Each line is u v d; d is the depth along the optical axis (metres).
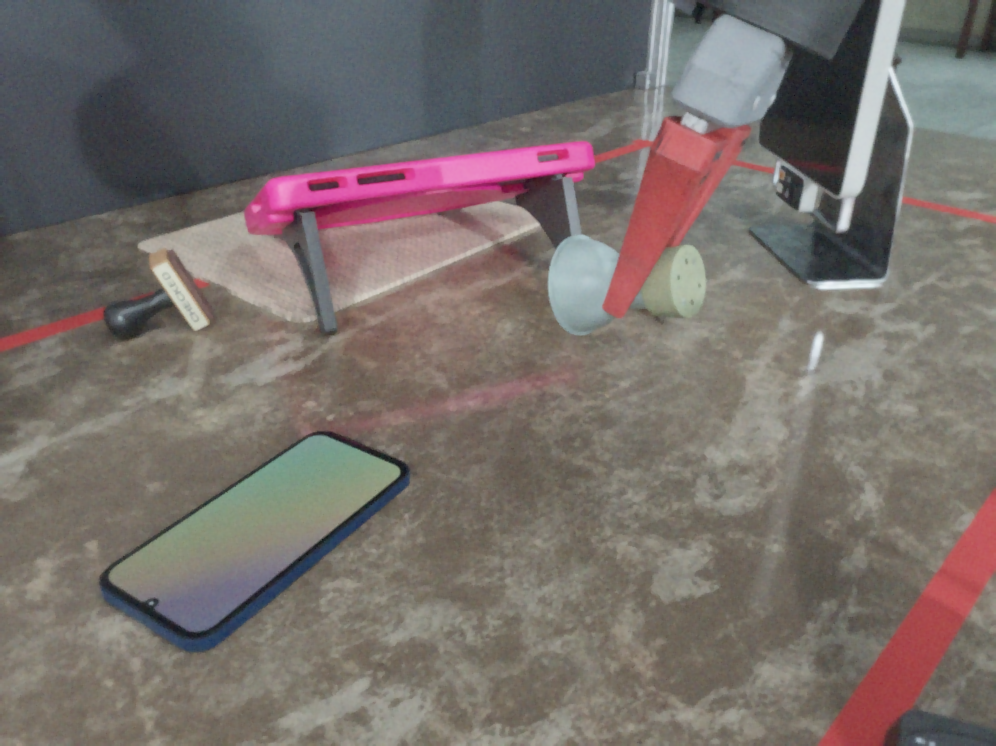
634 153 1.111
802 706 0.349
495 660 0.369
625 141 1.166
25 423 0.532
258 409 0.549
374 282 0.721
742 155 1.106
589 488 0.477
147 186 0.913
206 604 0.385
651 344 0.633
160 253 0.623
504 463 0.498
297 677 0.360
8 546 0.431
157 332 0.645
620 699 0.351
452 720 0.342
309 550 0.418
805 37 0.321
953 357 0.618
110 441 0.515
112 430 0.526
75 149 0.846
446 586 0.408
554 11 1.284
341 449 0.494
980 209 0.917
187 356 0.611
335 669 0.364
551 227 0.740
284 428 0.529
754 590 0.408
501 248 0.805
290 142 1.024
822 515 0.458
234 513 0.441
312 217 0.623
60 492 0.471
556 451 0.509
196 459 0.499
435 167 0.647
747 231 0.851
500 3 1.197
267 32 0.953
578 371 0.596
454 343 0.632
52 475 0.485
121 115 0.867
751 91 0.308
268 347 0.624
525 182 0.768
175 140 0.918
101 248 0.798
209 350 0.620
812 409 0.553
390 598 0.401
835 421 0.541
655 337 0.643
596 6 1.351
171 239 0.808
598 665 0.367
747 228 0.859
